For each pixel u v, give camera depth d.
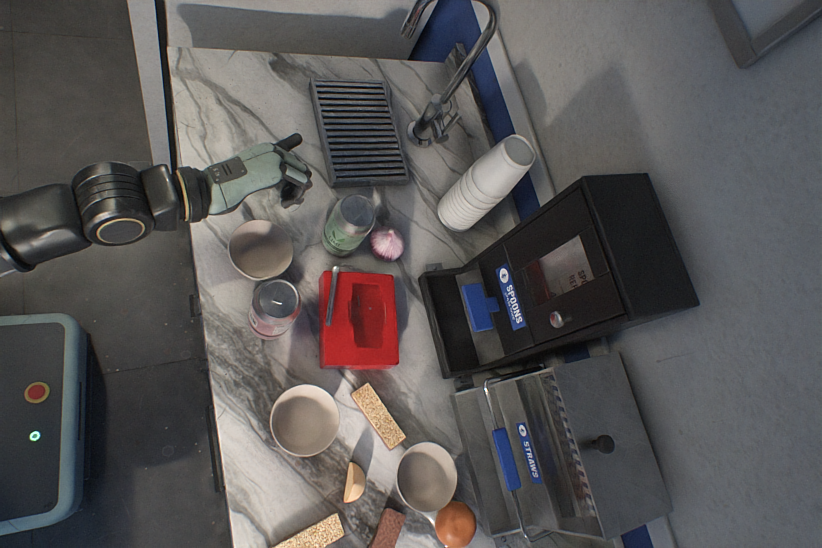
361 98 0.967
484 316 0.793
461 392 0.835
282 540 0.690
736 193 0.592
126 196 0.529
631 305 0.578
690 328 0.665
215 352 0.745
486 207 0.885
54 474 1.137
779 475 0.585
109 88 1.753
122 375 1.480
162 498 1.416
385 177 0.926
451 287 0.911
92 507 1.353
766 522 0.605
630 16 0.693
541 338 0.727
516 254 0.758
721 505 0.655
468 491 0.813
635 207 0.634
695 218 0.641
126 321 1.531
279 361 0.774
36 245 0.507
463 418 0.845
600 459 0.676
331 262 0.859
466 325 0.896
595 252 0.615
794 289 0.548
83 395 1.274
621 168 0.737
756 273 0.582
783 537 0.590
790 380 0.562
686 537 0.708
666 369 0.706
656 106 0.673
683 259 0.663
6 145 1.574
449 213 0.936
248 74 0.922
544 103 0.867
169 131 1.334
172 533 1.398
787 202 0.544
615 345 0.786
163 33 1.031
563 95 0.825
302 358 0.788
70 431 1.176
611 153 0.750
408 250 0.921
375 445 0.784
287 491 0.718
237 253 0.789
